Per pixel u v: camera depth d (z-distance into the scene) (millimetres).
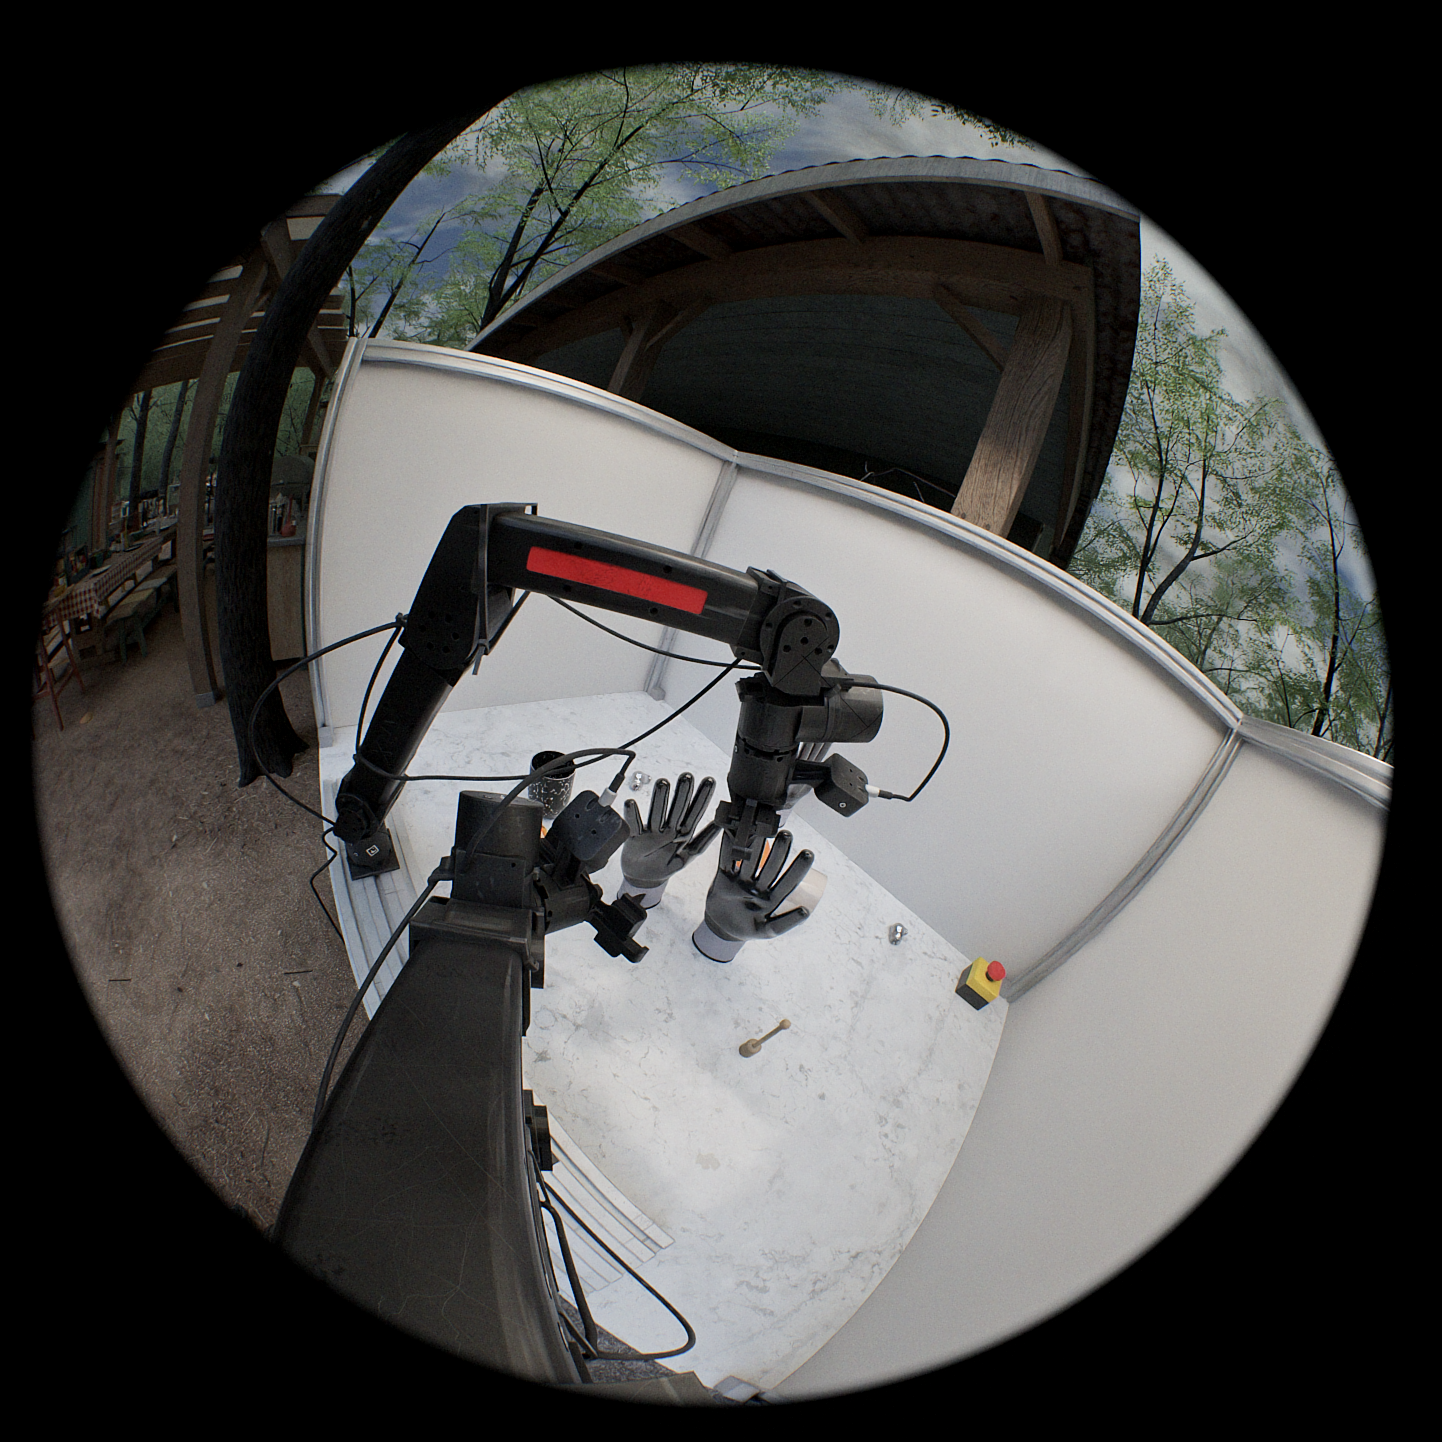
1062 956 494
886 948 628
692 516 892
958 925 663
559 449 593
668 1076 358
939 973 601
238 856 830
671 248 877
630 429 651
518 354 2044
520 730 800
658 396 3267
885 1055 439
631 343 1246
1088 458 1327
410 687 271
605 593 257
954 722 644
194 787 840
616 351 2147
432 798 565
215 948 530
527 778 217
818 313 1086
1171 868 337
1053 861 533
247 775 1060
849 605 745
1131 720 423
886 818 755
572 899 303
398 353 285
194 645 962
